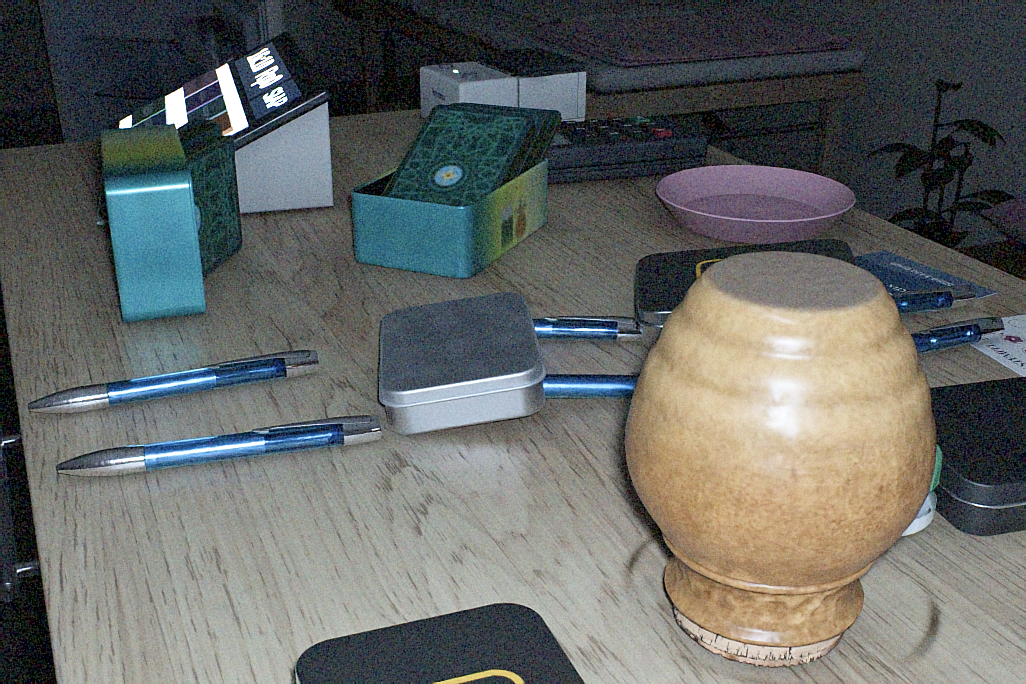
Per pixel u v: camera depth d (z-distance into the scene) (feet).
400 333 1.893
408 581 1.409
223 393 1.868
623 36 9.347
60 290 2.275
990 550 1.466
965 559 1.448
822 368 1.101
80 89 10.953
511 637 1.190
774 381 1.103
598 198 2.819
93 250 2.485
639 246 2.505
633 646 1.298
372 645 1.179
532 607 1.363
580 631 1.322
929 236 7.949
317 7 16.704
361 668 1.147
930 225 8.093
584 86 3.452
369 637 1.190
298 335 2.077
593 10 10.849
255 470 1.648
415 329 1.900
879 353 1.122
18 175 3.011
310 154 2.678
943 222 8.103
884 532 1.147
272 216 2.694
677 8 10.357
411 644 1.180
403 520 1.532
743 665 1.268
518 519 1.534
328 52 16.991
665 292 2.034
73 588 1.394
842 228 2.616
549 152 2.872
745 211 2.683
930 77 9.119
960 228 9.081
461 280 2.322
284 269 2.379
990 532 1.491
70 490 1.598
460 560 1.449
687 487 1.150
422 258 2.344
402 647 1.176
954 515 1.509
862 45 9.766
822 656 1.269
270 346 2.034
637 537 1.495
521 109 2.609
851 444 1.102
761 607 1.225
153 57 11.949
